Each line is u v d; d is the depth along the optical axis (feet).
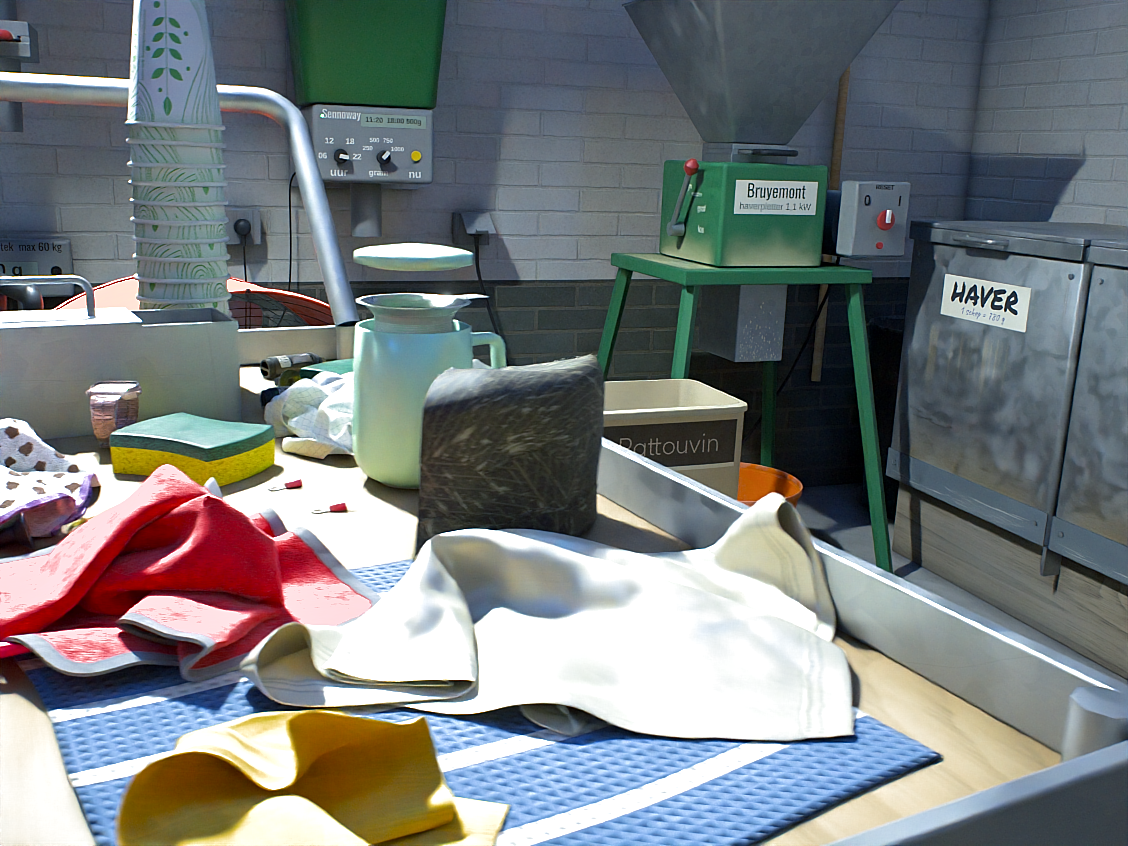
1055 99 9.374
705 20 7.201
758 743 1.358
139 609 1.503
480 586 1.696
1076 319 6.880
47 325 2.566
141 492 1.708
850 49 7.508
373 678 1.445
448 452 1.852
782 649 1.533
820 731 1.376
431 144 7.752
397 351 2.210
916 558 8.672
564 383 1.949
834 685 1.483
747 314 7.871
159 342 2.696
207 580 1.605
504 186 8.876
